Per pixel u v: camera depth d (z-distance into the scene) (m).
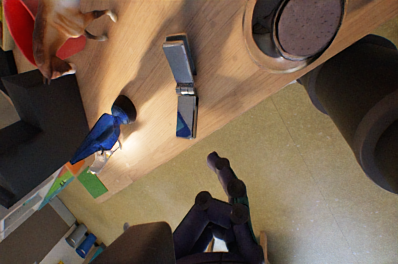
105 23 0.333
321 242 1.483
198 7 0.256
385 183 0.177
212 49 0.274
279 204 1.485
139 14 0.298
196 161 1.661
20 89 0.348
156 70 0.334
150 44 0.314
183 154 1.691
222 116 0.320
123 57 0.352
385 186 0.178
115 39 0.340
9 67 0.515
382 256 1.307
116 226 3.304
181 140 0.389
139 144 0.457
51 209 3.804
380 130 0.159
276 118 1.172
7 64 0.510
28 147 0.370
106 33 0.343
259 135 1.277
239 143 1.377
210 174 1.662
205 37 0.270
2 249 3.101
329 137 1.090
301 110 1.086
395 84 0.161
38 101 0.367
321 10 0.097
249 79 0.272
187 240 0.084
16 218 1.485
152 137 0.424
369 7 0.188
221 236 0.097
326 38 0.101
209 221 0.097
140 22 0.303
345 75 0.231
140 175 0.521
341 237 1.380
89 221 3.847
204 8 0.253
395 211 1.126
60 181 1.507
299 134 1.157
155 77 0.342
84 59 0.400
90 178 0.669
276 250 1.761
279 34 0.109
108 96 0.423
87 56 0.392
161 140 0.415
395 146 0.144
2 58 0.507
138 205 2.553
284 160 1.285
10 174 0.350
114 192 0.645
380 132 0.160
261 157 1.352
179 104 0.313
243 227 0.080
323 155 1.154
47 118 0.394
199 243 0.095
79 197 3.424
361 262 1.408
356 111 0.188
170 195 2.097
